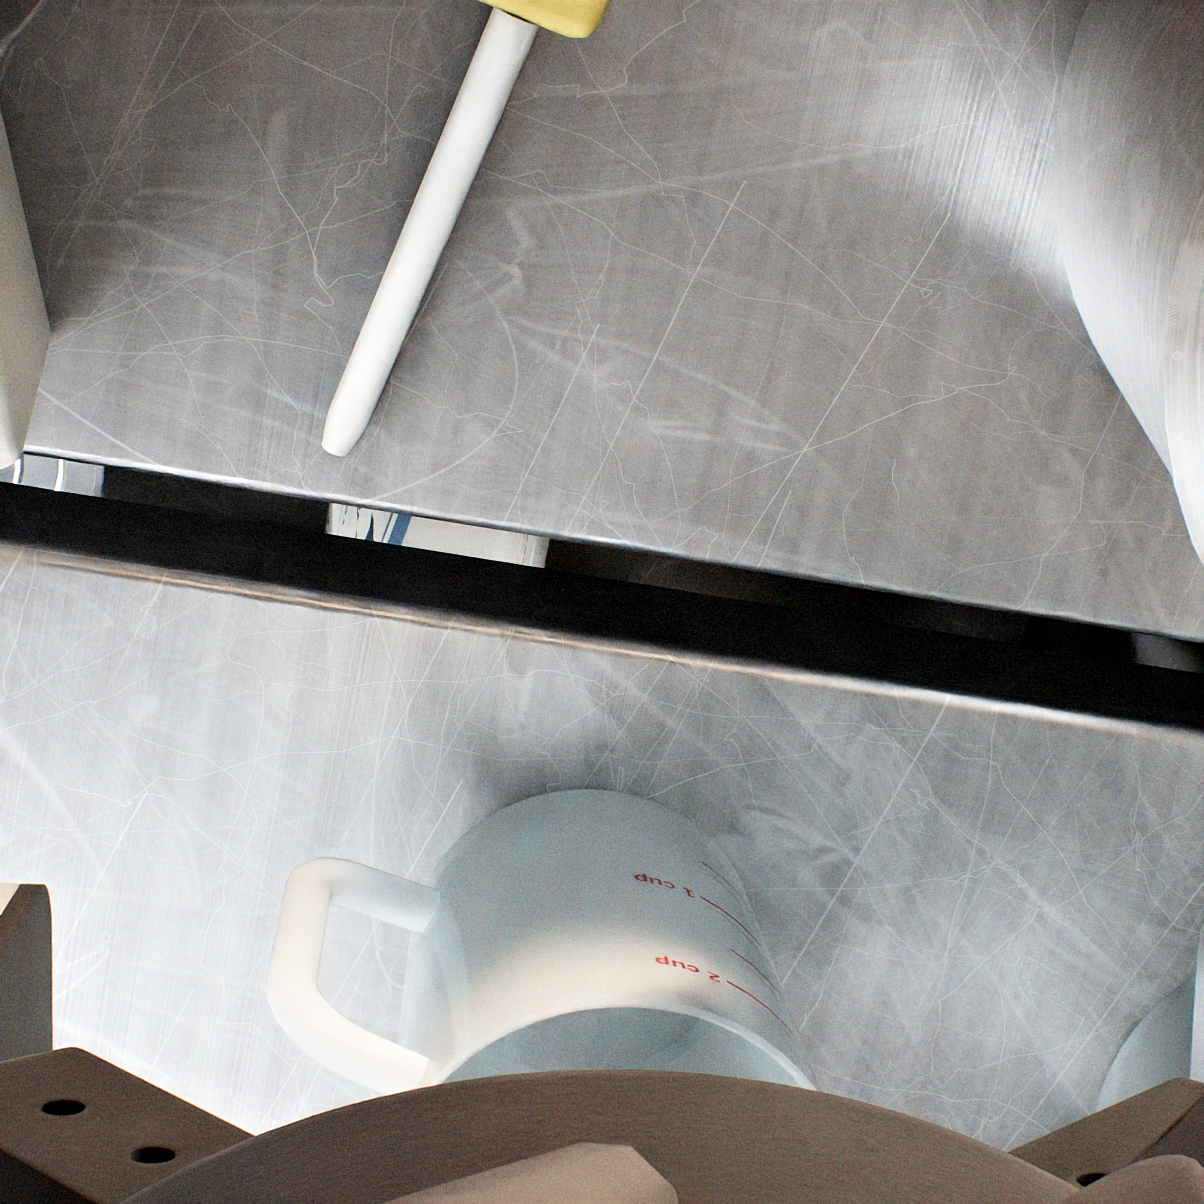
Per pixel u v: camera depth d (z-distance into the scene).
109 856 0.788
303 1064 0.812
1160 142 0.649
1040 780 0.796
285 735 0.779
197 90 0.721
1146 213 0.650
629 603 0.797
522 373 0.750
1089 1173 0.184
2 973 0.237
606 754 0.786
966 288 0.749
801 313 0.749
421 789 0.787
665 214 0.738
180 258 0.734
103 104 0.721
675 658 0.779
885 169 0.737
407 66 0.722
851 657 0.794
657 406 0.755
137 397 0.746
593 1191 0.106
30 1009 0.249
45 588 0.761
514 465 0.758
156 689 0.773
